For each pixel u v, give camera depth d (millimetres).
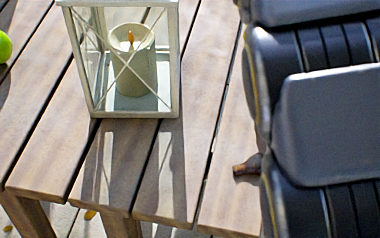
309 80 172
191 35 807
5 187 618
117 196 607
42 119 687
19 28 816
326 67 174
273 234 179
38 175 627
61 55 773
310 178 168
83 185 617
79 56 594
